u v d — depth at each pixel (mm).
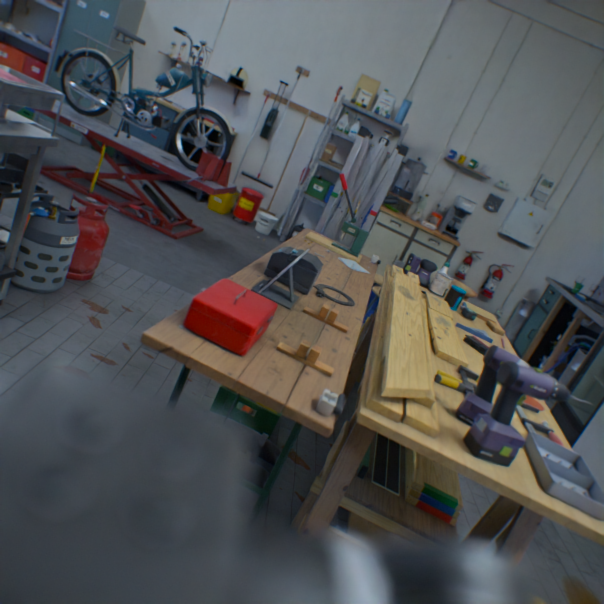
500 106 5877
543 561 2525
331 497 1620
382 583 219
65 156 5647
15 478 152
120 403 203
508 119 5892
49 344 2444
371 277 2834
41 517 144
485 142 5991
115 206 4663
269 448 2285
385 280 2767
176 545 154
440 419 1452
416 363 1529
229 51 6288
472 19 5732
